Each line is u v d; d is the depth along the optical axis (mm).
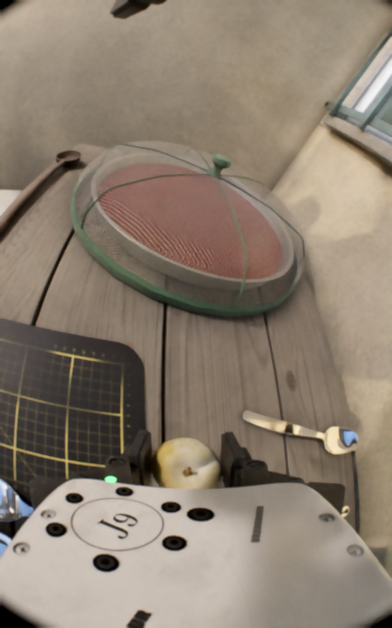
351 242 387
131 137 523
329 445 256
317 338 374
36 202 284
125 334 242
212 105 461
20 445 129
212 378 255
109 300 256
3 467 108
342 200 413
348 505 206
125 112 454
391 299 291
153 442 191
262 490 66
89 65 303
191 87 413
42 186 309
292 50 292
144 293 278
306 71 342
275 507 53
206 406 233
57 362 189
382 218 315
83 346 210
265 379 282
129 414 194
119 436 178
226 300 330
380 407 266
